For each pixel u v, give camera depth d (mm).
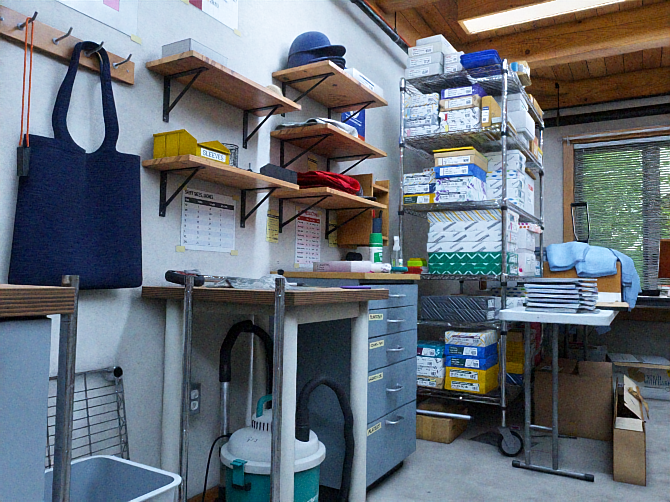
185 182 1707
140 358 1677
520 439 2633
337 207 2596
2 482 655
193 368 1875
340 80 2317
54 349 1431
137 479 1147
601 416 2944
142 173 1690
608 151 4815
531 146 3351
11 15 1322
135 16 1669
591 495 2180
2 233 1317
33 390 689
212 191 1966
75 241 1444
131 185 1556
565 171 4964
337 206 2559
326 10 2696
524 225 3190
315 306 1574
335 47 2269
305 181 2224
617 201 4775
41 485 697
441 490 2202
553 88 4890
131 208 1554
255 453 1554
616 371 4118
